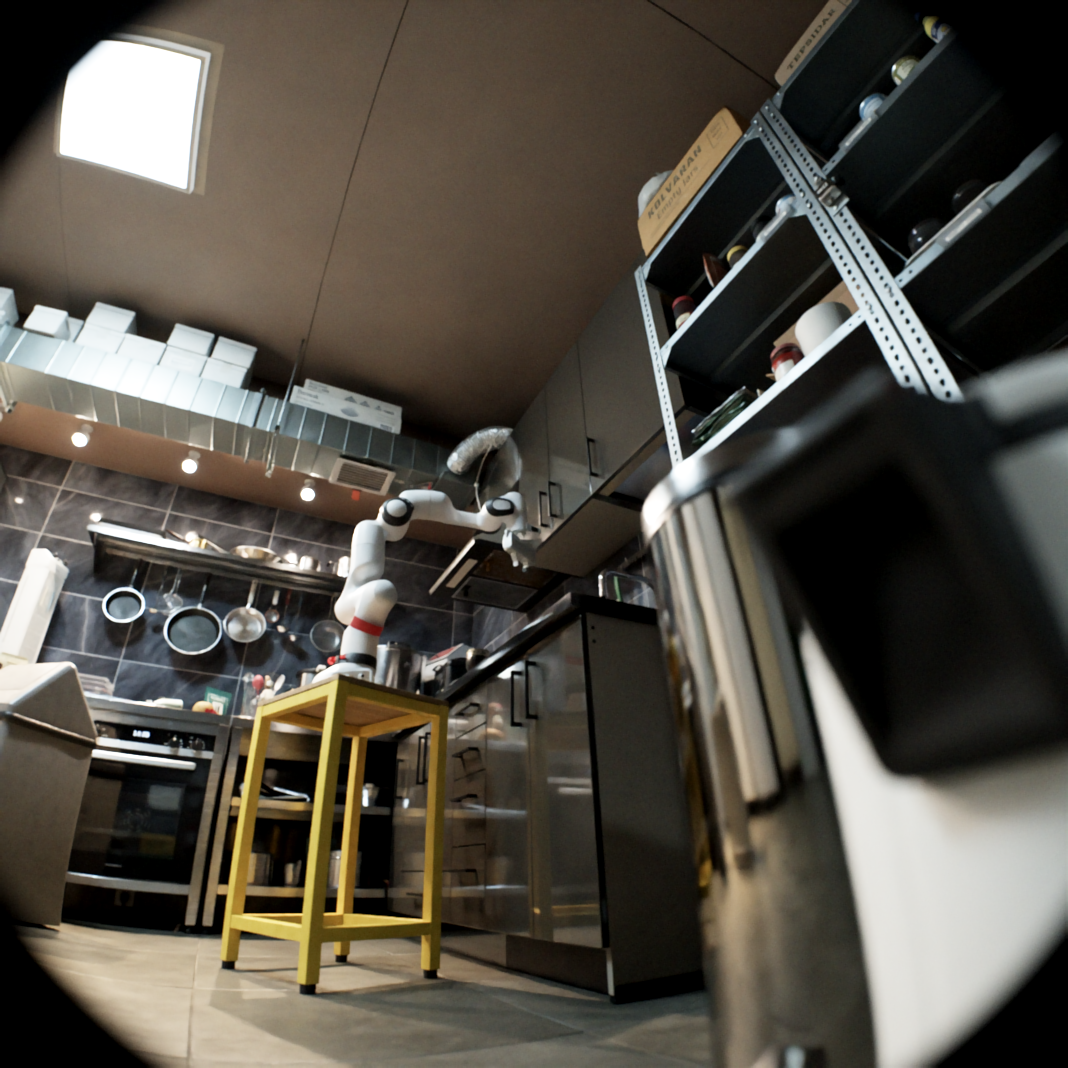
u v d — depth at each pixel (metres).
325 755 1.370
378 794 2.609
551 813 1.353
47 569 2.575
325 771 1.345
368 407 3.198
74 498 3.001
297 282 2.798
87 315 2.843
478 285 2.870
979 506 0.181
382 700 1.549
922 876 0.202
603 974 1.139
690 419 1.778
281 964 1.461
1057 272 0.946
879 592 0.228
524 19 1.875
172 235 2.513
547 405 2.654
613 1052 0.732
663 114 2.182
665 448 1.896
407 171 2.357
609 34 1.925
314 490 3.341
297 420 2.902
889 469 0.198
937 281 0.984
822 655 0.225
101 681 2.676
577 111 2.171
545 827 1.362
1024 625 0.166
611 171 2.390
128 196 2.319
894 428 0.189
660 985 1.078
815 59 1.314
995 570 0.171
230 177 2.309
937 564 0.208
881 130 1.116
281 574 3.262
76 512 2.975
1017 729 0.171
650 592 2.184
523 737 1.568
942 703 0.195
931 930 0.193
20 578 2.682
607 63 2.015
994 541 0.173
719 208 1.692
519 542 2.161
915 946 0.199
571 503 2.211
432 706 1.678
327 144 2.231
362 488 3.187
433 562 3.946
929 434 0.187
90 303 2.781
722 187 1.634
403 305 2.954
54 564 2.623
